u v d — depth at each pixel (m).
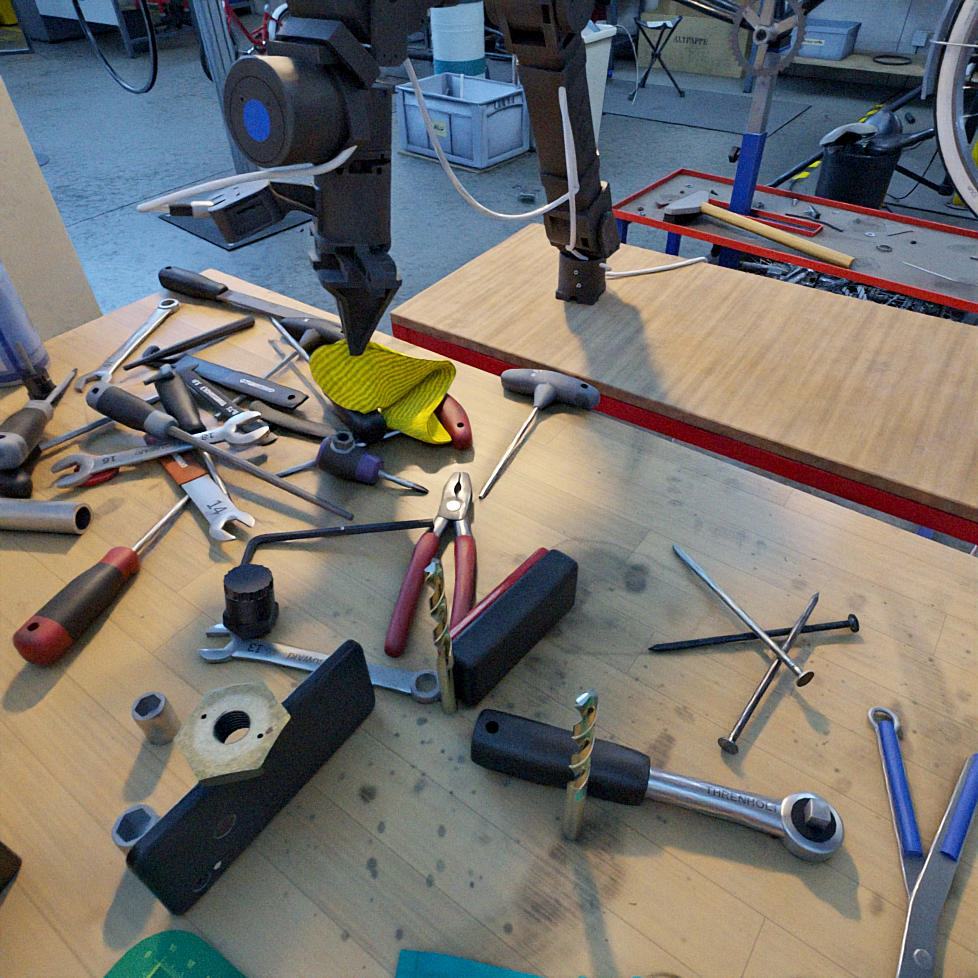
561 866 0.370
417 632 0.484
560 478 0.600
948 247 1.557
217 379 0.710
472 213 3.282
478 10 3.859
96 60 6.103
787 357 0.817
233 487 0.601
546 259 1.030
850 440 0.701
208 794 0.336
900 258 1.521
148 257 3.001
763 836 0.379
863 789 0.396
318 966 0.339
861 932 0.344
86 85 5.409
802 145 3.908
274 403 0.669
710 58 5.116
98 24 6.967
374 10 0.446
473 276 0.994
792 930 0.346
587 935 0.346
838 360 0.810
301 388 0.712
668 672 0.456
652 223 1.685
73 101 5.046
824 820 0.357
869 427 0.715
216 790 0.339
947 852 0.362
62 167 3.935
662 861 0.371
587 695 0.295
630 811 0.390
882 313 0.888
